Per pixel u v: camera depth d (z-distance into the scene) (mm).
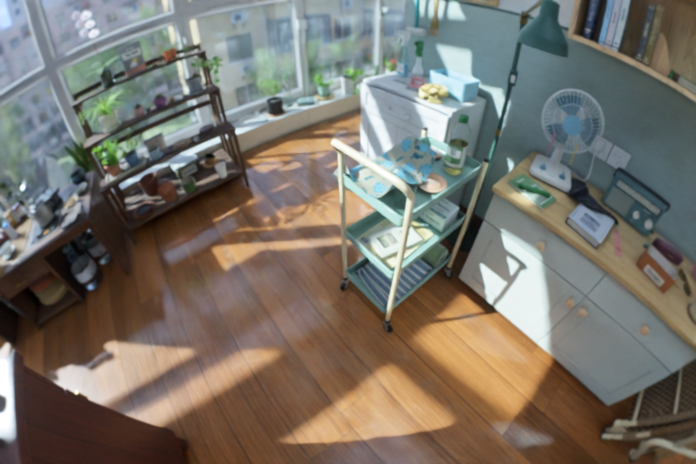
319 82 2518
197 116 2175
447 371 1059
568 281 810
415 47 1376
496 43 1014
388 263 1007
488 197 1476
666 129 572
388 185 849
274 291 1375
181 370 1064
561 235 767
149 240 1637
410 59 1448
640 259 615
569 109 803
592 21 545
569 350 892
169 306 1299
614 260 659
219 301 1331
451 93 1169
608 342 719
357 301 1327
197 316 1266
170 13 1524
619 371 690
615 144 783
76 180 1284
